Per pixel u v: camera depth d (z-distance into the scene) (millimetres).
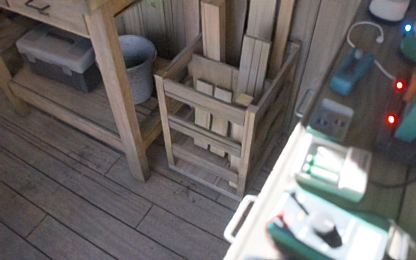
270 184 525
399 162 552
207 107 1127
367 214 491
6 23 1900
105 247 1319
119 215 1411
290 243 447
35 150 1625
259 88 1216
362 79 686
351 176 499
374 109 631
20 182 1505
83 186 1499
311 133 580
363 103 641
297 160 529
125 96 1126
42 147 1638
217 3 1096
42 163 1576
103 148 1637
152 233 1361
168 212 1423
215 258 1297
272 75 1373
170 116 1273
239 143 1189
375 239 433
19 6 1045
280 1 1217
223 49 1257
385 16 807
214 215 1416
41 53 1461
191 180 1525
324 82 678
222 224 1390
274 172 540
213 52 1252
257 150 1506
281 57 1298
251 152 1207
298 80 1423
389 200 506
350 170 506
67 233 1354
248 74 1202
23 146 1641
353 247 427
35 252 1297
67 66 1430
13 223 1374
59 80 1562
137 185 1506
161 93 1201
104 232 1359
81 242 1330
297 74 1405
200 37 1311
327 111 624
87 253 1302
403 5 779
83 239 1339
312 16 1194
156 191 1488
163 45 1691
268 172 1554
